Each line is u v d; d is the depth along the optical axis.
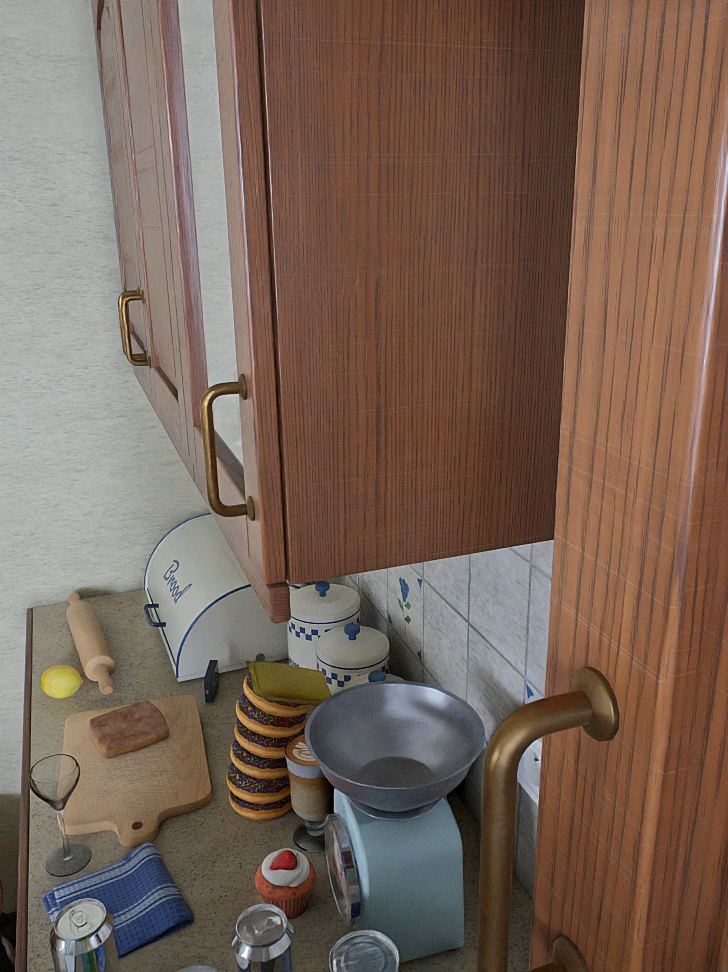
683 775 0.231
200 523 1.869
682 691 0.221
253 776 1.189
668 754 0.226
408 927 0.966
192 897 1.084
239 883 1.105
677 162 0.191
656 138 0.196
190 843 1.175
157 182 1.036
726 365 0.194
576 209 0.229
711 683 0.218
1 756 1.952
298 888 1.031
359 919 0.975
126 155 1.312
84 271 1.706
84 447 1.810
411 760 1.037
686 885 0.239
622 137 0.207
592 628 0.248
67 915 0.907
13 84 1.569
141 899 1.068
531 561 0.960
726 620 0.210
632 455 0.219
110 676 1.592
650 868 0.239
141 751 1.345
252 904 1.072
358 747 1.038
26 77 1.573
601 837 0.257
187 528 1.865
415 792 0.889
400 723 1.061
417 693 1.063
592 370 0.231
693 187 0.187
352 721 1.051
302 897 1.039
